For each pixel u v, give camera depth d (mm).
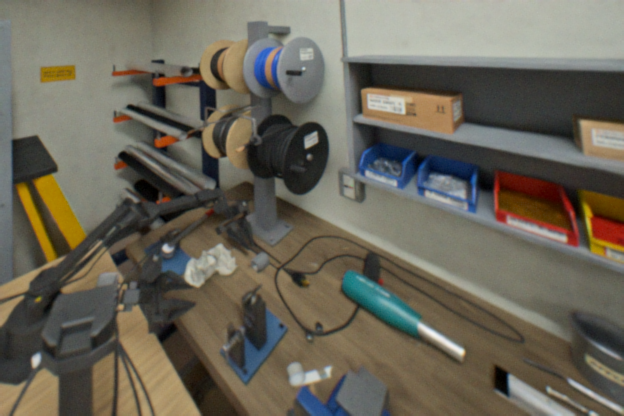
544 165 632
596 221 536
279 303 714
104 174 1827
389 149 857
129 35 2003
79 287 807
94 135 1798
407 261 840
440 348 584
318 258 859
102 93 1848
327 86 1045
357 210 963
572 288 613
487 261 715
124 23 1982
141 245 931
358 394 469
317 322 650
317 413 422
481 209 610
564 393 522
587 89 587
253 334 609
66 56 1711
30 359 617
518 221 546
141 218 794
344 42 975
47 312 672
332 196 1031
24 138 1486
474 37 734
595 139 498
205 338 633
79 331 385
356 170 784
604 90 571
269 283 774
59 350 361
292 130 923
